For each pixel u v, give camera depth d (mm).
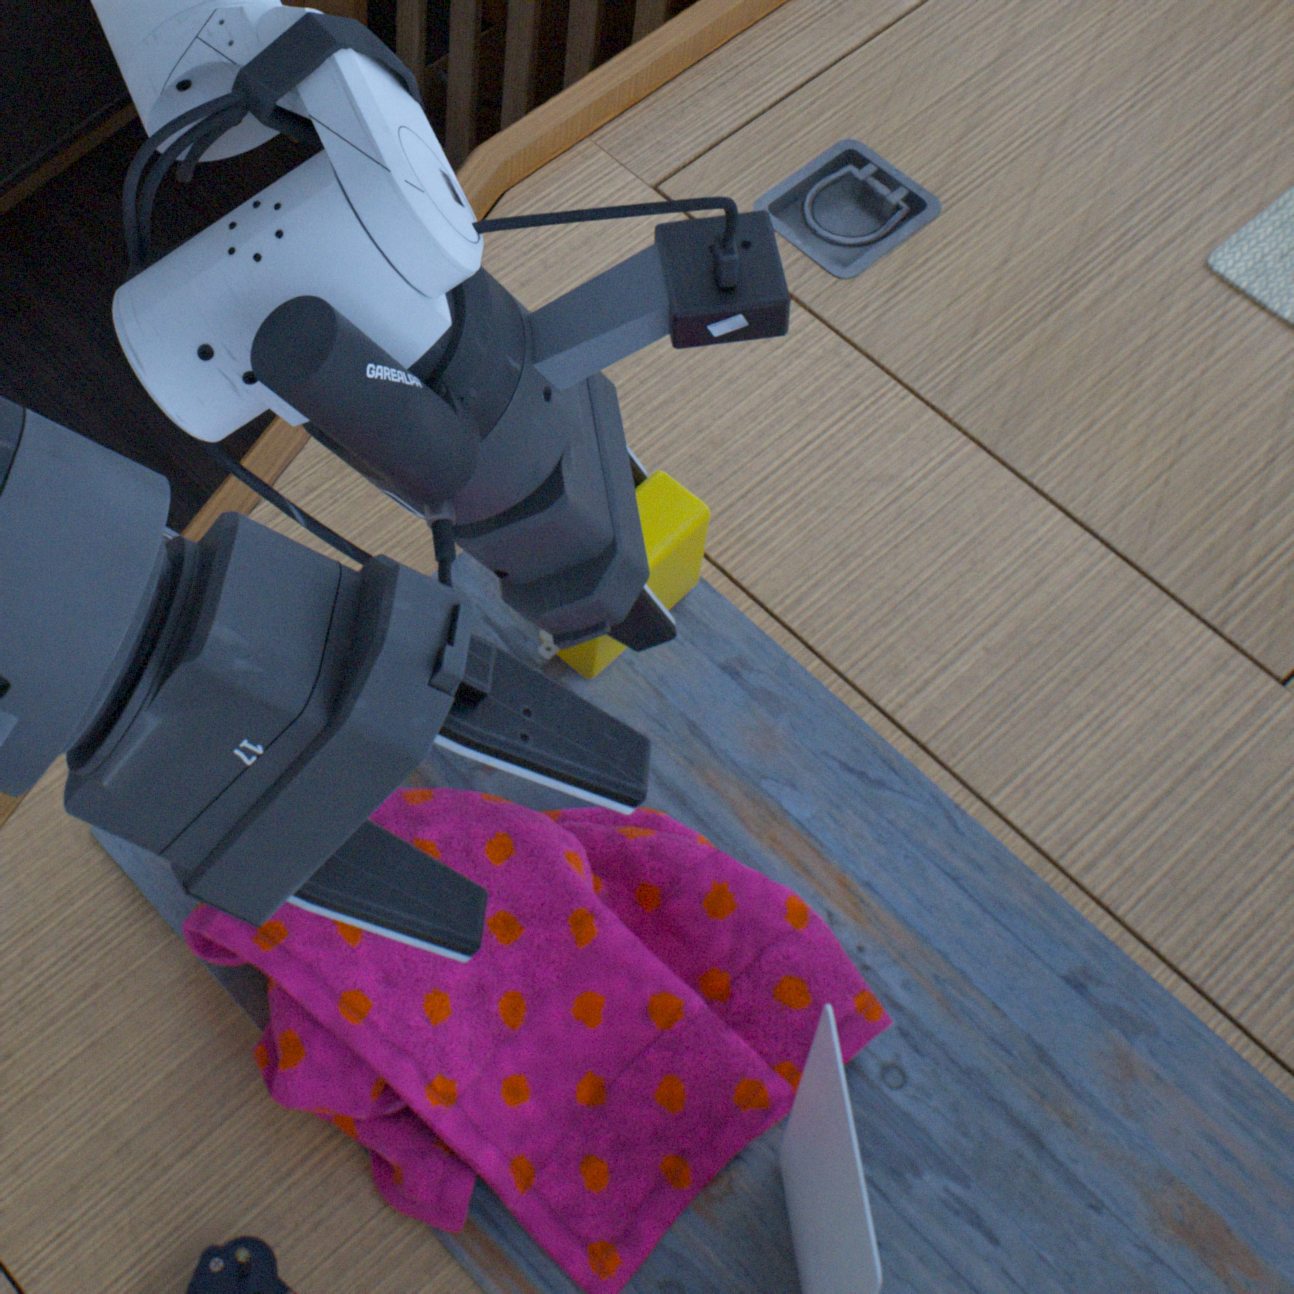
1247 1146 926
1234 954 981
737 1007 947
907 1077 943
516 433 907
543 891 942
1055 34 1337
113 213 2287
